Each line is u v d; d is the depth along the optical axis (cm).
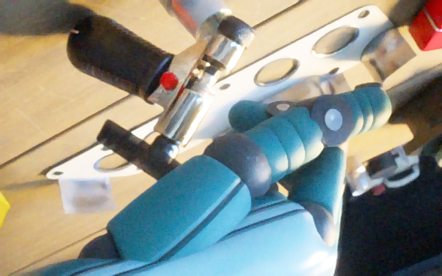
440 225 278.1
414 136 61.5
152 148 28.0
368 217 292.7
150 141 49.5
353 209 296.3
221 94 45.8
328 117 14.7
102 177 52.0
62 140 44.2
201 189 12.6
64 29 32.9
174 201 12.3
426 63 54.6
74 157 47.4
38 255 65.9
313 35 42.6
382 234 287.2
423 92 60.6
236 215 12.8
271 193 19.8
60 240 64.0
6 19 30.7
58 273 11.3
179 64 29.3
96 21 31.6
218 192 12.7
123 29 31.1
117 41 30.6
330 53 46.2
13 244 60.2
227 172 13.1
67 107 40.3
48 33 32.8
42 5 30.6
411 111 61.8
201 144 53.7
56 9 31.3
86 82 38.4
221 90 45.1
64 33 33.3
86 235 65.4
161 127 28.2
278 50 43.2
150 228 12.0
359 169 71.5
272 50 42.9
